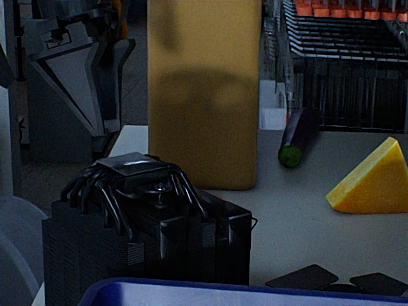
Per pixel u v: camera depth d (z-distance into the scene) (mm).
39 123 3964
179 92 1136
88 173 738
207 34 1115
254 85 1133
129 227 697
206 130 1153
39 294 886
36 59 720
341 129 1508
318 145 1371
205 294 658
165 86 1132
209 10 1106
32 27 3837
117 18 783
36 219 1881
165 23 1108
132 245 695
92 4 749
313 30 1831
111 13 779
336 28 1827
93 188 780
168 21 1108
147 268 713
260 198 1149
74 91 746
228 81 1130
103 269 705
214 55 1122
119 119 796
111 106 798
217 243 751
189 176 1168
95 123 750
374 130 1504
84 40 709
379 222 1077
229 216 750
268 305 654
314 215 1096
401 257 981
